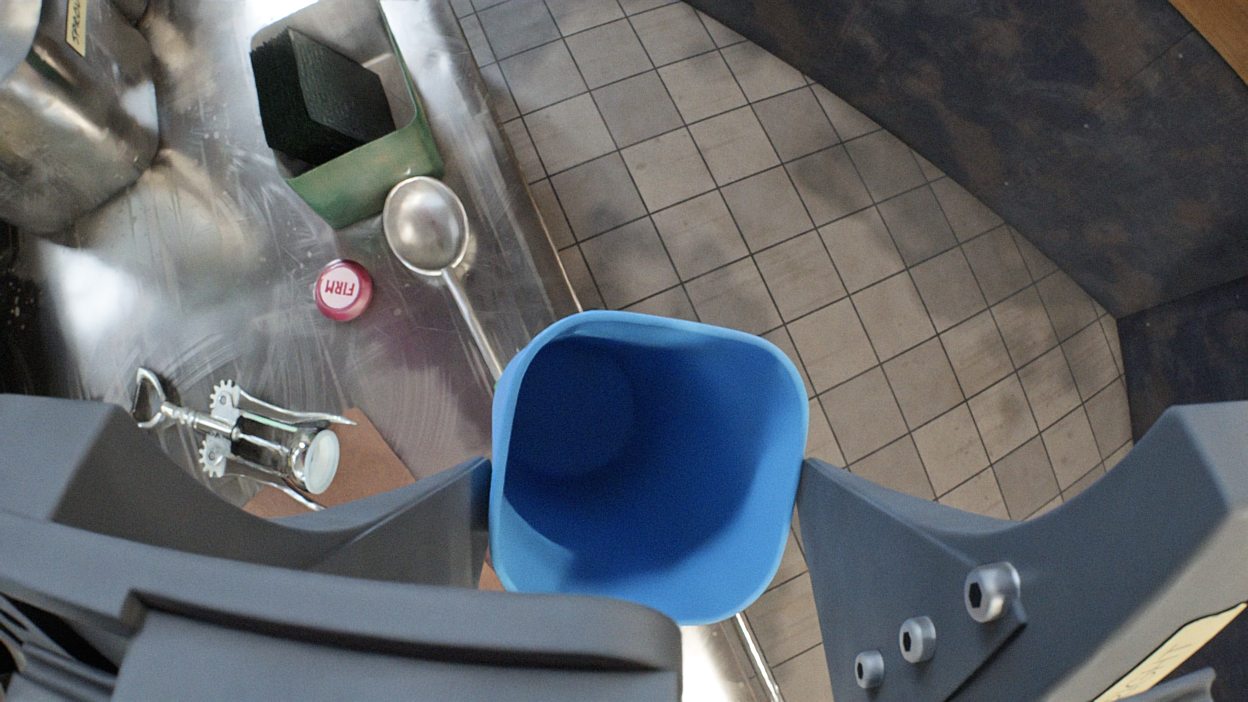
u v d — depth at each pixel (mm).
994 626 63
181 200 409
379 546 88
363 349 401
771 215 1384
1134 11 740
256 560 60
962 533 74
